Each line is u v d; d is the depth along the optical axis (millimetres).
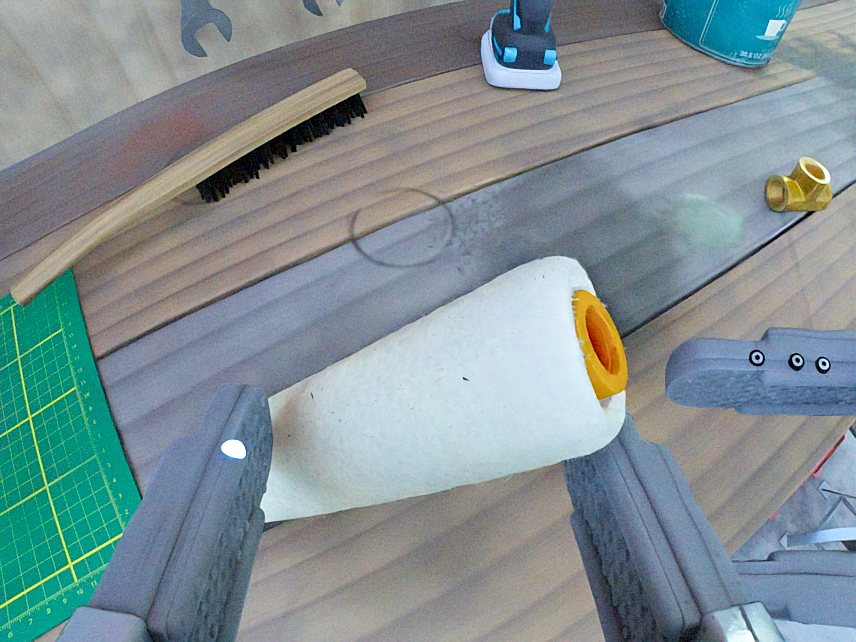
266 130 329
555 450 94
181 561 71
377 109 395
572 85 423
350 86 356
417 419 103
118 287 303
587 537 108
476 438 98
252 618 207
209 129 386
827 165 394
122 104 400
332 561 224
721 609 64
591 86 424
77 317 286
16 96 332
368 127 383
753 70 477
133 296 299
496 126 386
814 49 530
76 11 312
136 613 60
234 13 394
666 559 76
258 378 273
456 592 218
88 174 363
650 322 295
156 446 250
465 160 364
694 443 256
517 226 333
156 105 410
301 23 440
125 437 251
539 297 90
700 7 443
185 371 274
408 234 327
